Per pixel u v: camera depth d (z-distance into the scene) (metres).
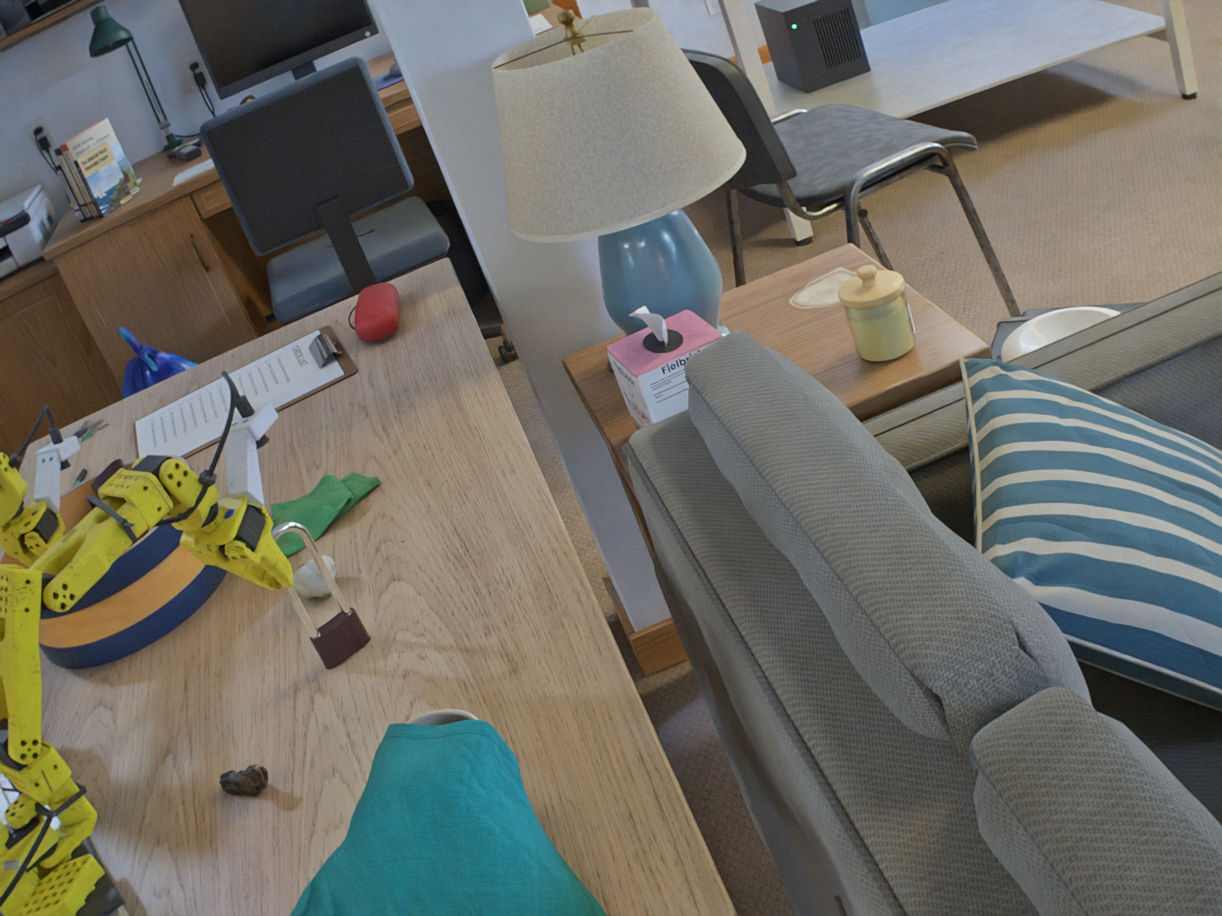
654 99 1.528
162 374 3.101
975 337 1.614
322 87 2.893
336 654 1.170
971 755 0.755
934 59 3.829
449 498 1.367
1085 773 0.662
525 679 1.075
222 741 1.132
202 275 3.397
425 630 1.179
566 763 0.975
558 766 0.975
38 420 1.290
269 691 1.175
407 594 1.239
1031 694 0.775
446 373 1.636
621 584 2.171
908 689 0.811
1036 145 3.656
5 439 3.603
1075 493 1.155
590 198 1.550
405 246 3.202
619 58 1.504
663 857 0.867
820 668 0.898
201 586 1.346
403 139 4.006
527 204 1.602
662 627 2.212
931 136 2.559
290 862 0.972
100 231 3.251
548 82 1.510
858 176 2.478
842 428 1.050
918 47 3.981
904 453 1.428
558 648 1.096
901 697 0.820
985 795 0.718
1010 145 3.711
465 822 0.840
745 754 1.215
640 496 1.221
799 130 2.843
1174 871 0.590
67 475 1.789
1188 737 1.190
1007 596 0.828
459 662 1.123
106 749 1.178
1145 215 3.090
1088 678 1.307
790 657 0.917
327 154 2.975
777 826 1.201
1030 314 2.046
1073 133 3.655
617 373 1.617
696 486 1.139
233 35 3.581
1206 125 3.442
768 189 2.666
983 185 3.524
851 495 0.940
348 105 2.934
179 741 1.152
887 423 1.475
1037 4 4.048
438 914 0.850
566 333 1.953
